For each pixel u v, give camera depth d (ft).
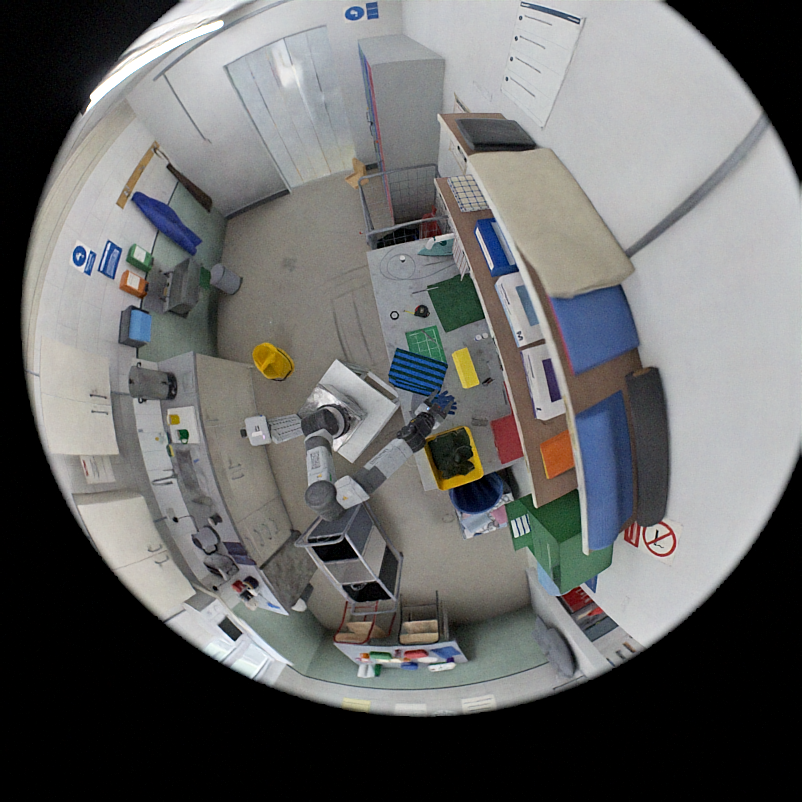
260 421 1.912
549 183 1.643
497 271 2.666
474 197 3.049
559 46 0.884
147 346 3.791
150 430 3.080
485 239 2.671
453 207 3.081
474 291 4.548
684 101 0.353
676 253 0.950
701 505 0.531
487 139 1.812
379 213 8.562
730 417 0.538
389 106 3.554
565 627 1.624
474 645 2.707
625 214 1.295
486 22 1.314
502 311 2.697
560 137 1.592
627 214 1.275
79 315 1.375
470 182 3.128
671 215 0.857
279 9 1.597
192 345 5.806
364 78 4.523
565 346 1.437
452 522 5.791
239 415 5.475
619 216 1.361
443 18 1.877
